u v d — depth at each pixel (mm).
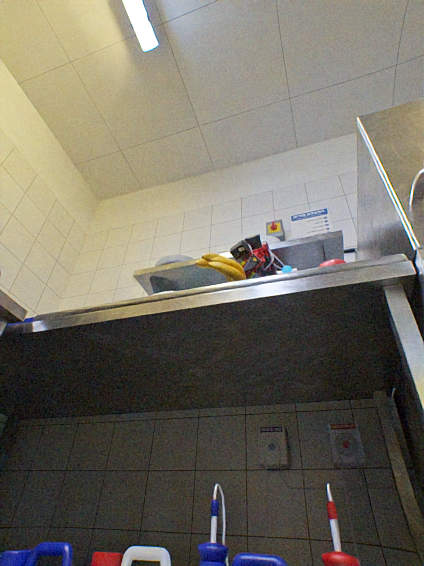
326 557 629
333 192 2008
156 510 1280
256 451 1293
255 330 944
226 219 2177
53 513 1397
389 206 872
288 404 1359
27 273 1991
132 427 1517
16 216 1980
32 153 2185
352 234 1773
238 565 672
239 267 1129
